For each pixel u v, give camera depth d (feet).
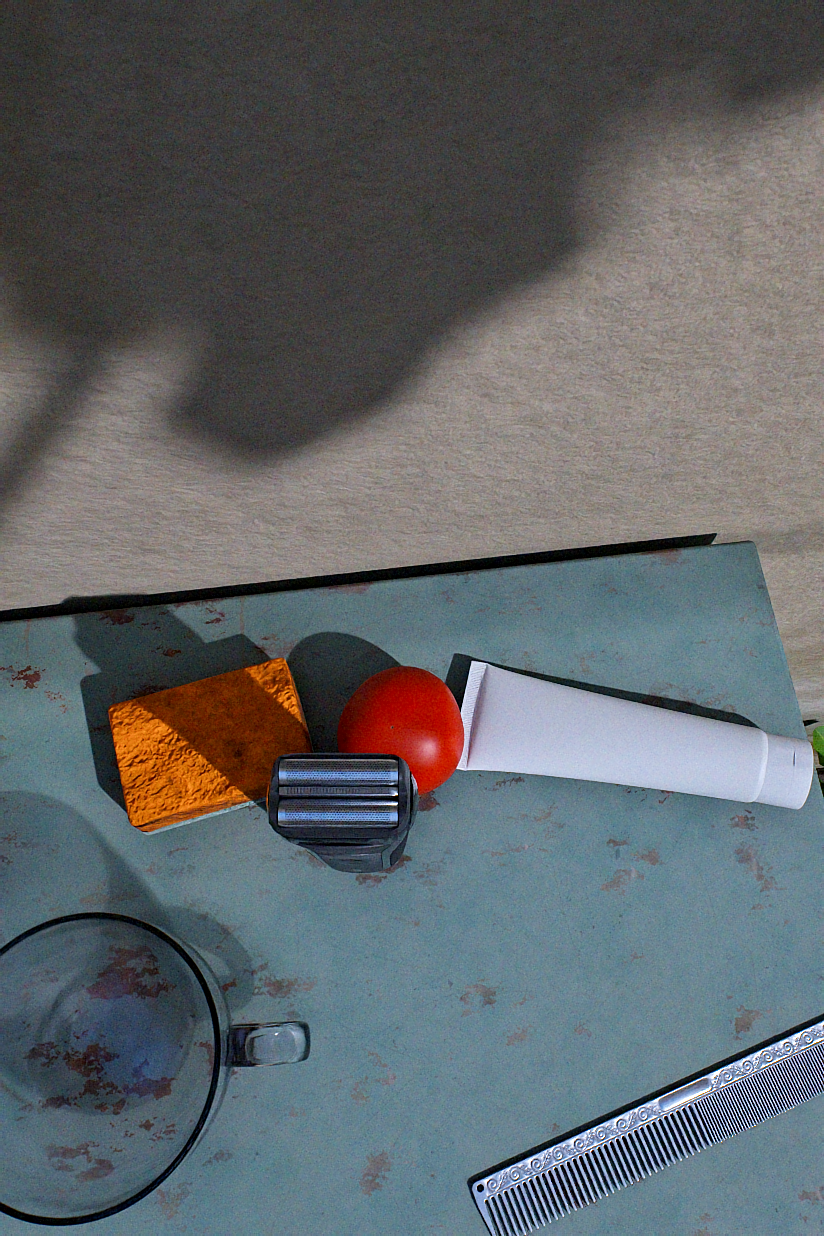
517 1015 1.512
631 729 1.574
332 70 0.839
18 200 0.929
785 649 2.703
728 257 1.129
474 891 1.580
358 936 1.554
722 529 1.868
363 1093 1.472
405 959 1.542
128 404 1.259
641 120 0.929
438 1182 1.429
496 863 1.596
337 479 1.508
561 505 1.687
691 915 1.567
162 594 1.839
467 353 1.243
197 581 1.803
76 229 0.972
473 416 1.385
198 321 1.123
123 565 1.702
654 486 1.661
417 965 1.538
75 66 0.807
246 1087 1.474
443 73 0.855
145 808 1.524
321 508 1.591
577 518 1.744
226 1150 1.443
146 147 0.890
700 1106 1.463
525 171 0.971
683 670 1.718
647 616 1.756
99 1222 1.409
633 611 1.759
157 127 0.872
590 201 1.020
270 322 1.140
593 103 0.904
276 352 1.194
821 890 1.581
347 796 1.132
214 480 1.466
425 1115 1.461
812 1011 1.514
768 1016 1.512
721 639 1.740
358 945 1.549
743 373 1.364
